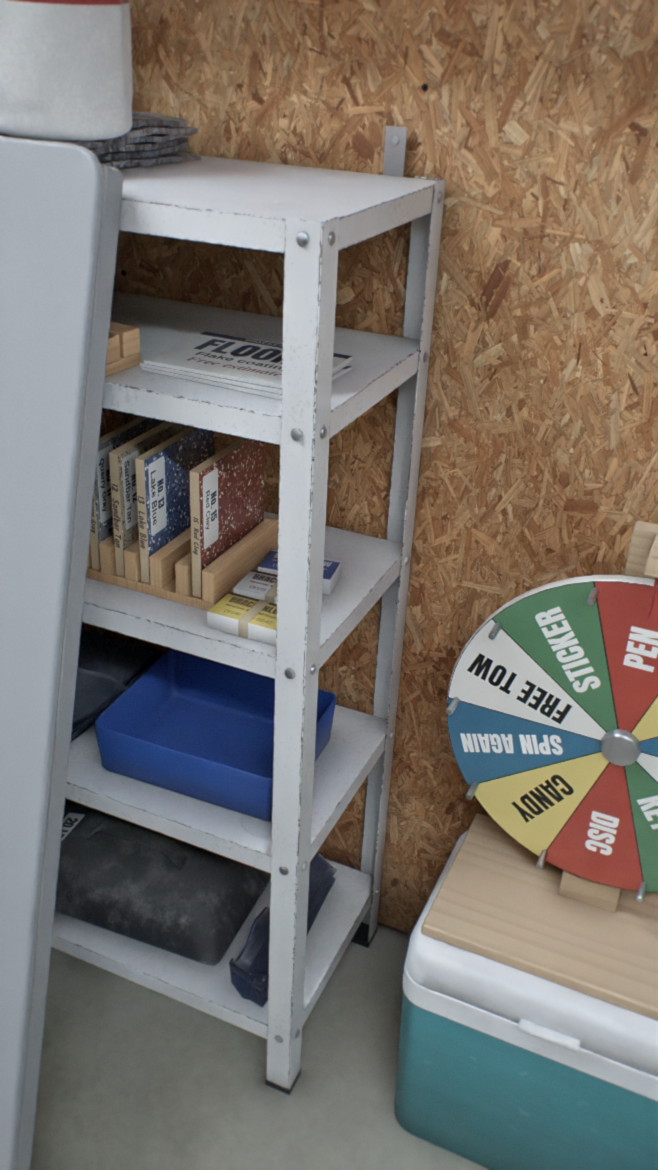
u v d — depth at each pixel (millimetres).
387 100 1119
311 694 1114
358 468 1330
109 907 1475
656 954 1202
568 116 1053
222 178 1067
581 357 1152
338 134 1157
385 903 1652
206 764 1263
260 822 1276
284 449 973
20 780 1045
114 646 1585
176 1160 1330
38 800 1040
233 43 1161
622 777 1147
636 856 1185
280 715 1121
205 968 1449
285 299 906
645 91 1015
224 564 1159
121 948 1473
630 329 1118
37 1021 1136
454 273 1170
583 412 1178
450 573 1341
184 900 1458
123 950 1470
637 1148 1203
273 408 980
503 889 1281
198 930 1441
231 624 1120
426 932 1229
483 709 1185
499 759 1206
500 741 1194
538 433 1211
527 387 1192
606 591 1058
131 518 1185
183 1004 1538
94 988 1556
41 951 1109
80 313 918
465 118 1094
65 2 926
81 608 1024
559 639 1105
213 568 1150
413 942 1234
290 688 1098
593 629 1083
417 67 1092
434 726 1459
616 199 1068
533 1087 1230
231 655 1115
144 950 1472
